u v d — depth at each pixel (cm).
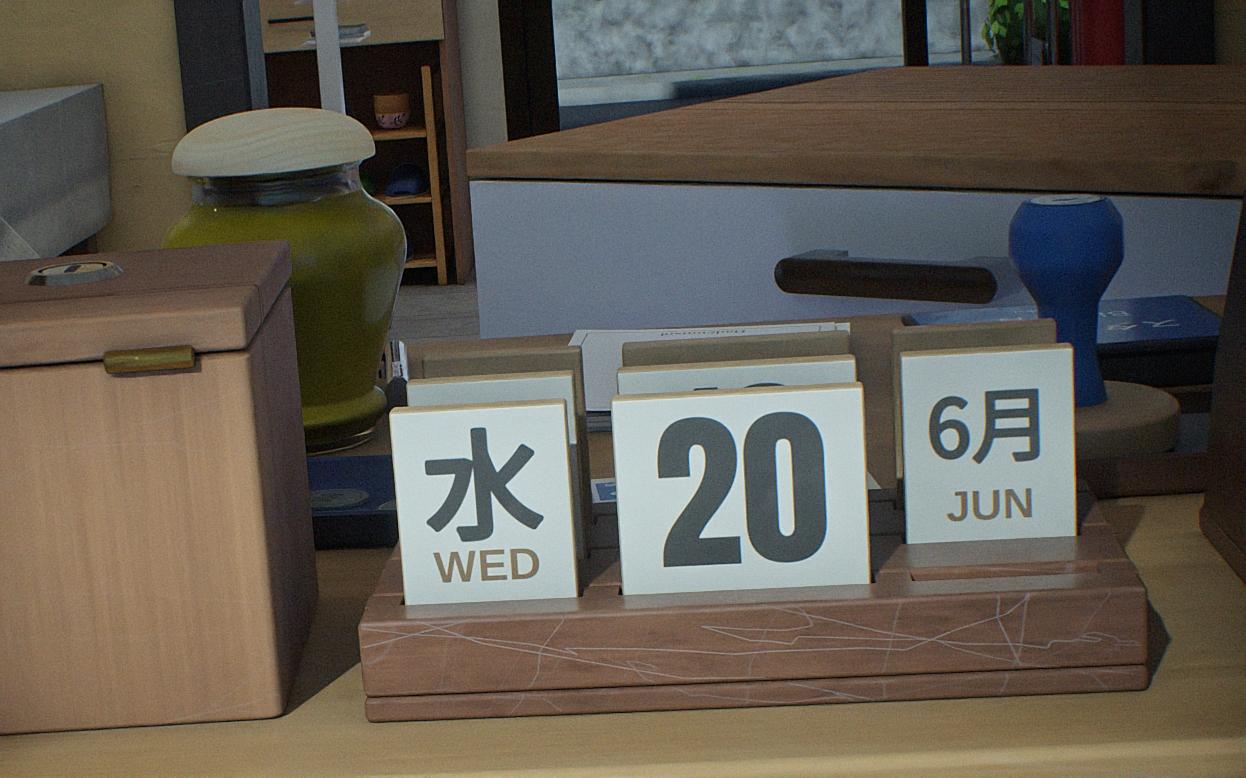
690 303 179.2
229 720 58.6
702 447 56.6
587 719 56.7
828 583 57.0
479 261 191.3
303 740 56.9
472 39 655.1
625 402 56.5
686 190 177.1
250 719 58.6
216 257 63.8
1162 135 165.6
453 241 660.3
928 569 57.5
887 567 57.8
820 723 55.1
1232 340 61.7
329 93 479.0
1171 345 84.1
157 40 304.1
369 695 57.5
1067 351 58.2
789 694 56.3
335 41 476.4
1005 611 55.2
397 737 56.6
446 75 621.2
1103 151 159.5
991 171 160.9
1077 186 157.1
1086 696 55.3
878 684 56.0
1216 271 152.2
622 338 97.4
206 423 56.8
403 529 57.9
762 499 56.7
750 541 57.0
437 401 60.3
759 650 56.1
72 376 56.7
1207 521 66.0
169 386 56.6
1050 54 576.2
